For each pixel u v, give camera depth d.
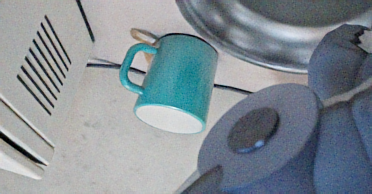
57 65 0.372
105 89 0.519
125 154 0.481
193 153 0.482
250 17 0.352
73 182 0.464
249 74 0.468
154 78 0.394
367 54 0.057
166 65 0.397
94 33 0.458
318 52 0.068
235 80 0.491
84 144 0.486
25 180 0.463
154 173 0.471
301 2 0.319
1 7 0.255
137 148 0.484
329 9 0.318
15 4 0.272
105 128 0.495
